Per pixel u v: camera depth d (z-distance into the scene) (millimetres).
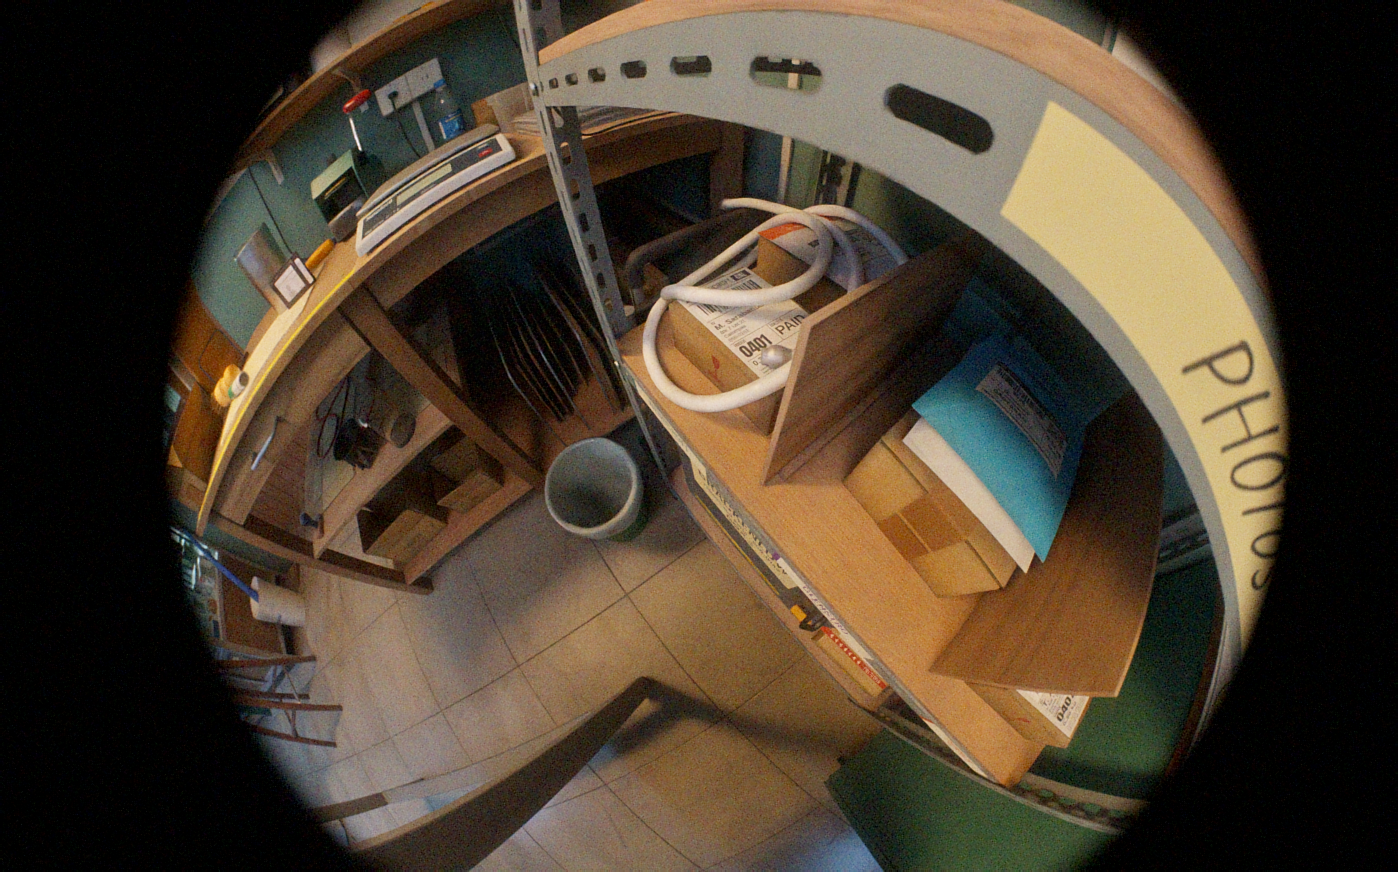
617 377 784
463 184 252
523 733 578
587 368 959
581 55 82
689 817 495
